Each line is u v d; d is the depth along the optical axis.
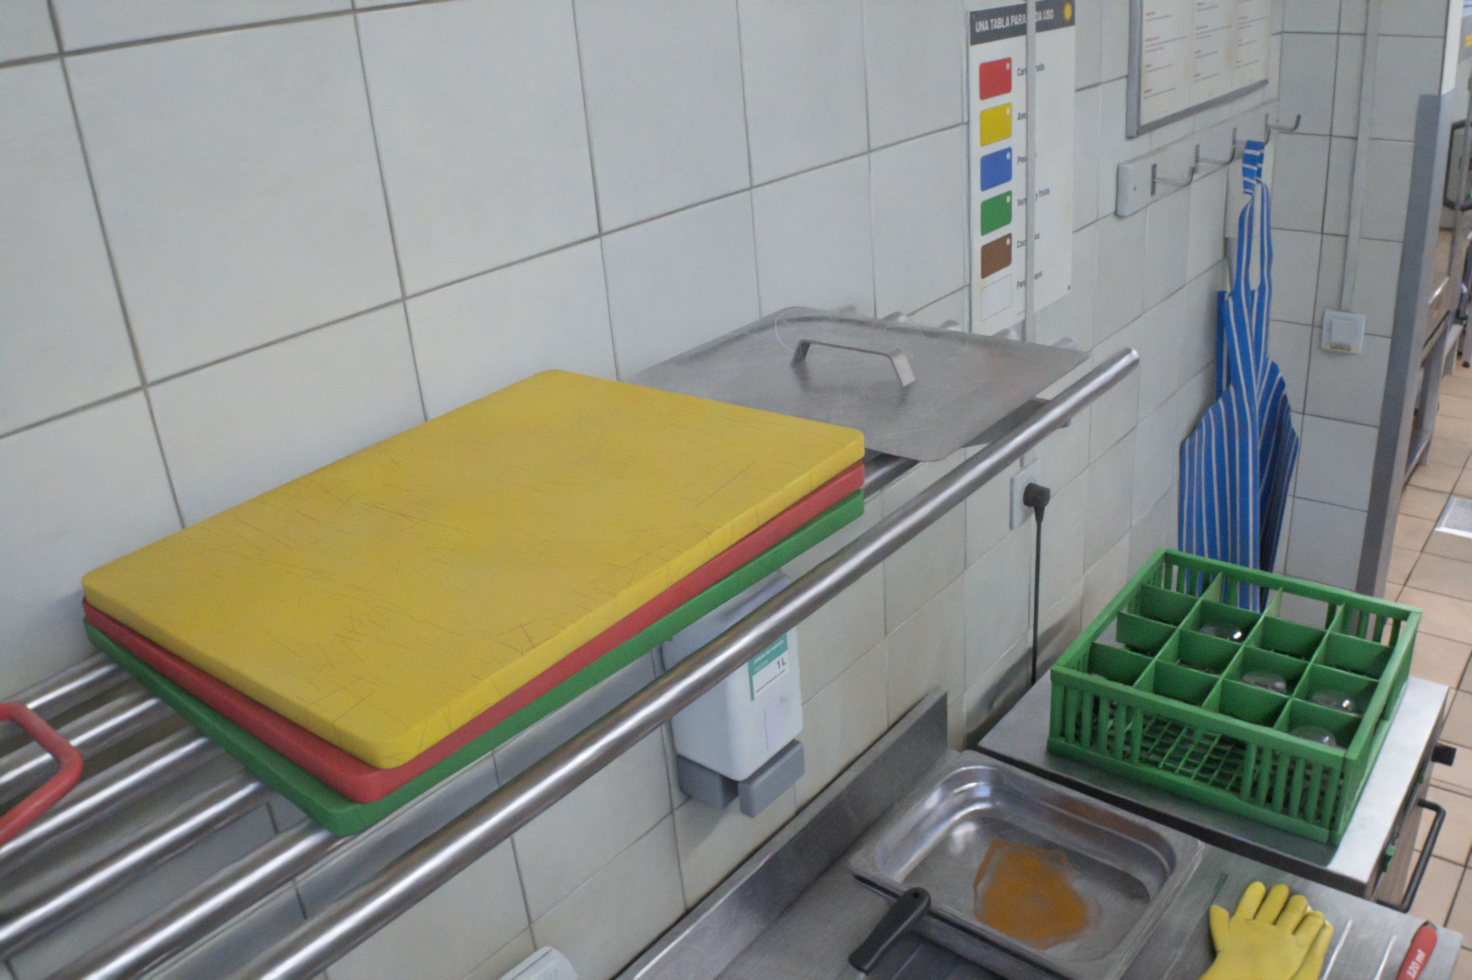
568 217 0.987
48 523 0.703
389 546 0.697
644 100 1.026
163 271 0.730
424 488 0.769
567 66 0.952
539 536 0.695
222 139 0.742
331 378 0.843
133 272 0.715
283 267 0.795
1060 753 1.645
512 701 0.583
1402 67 2.247
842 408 0.957
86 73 0.667
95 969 0.464
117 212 0.700
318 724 0.546
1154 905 1.263
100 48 0.673
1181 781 1.540
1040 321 1.721
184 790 0.811
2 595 0.689
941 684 1.707
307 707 0.549
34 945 0.740
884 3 1.270
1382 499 2.578
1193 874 1.332
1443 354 4.193
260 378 0.799
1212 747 1.607
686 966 1.278
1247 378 2.293
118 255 0.706
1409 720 1.642
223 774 0.834
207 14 0.716
